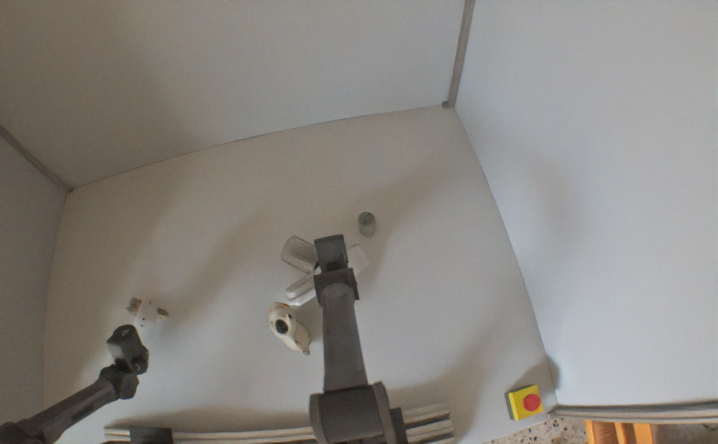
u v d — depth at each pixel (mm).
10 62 532
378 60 909
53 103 707
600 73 417
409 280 850
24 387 629
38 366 718
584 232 550
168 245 919
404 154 1022
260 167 1025
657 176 353
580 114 495
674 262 338
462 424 686
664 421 321
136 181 1034
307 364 766
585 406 566
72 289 859
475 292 827
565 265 629
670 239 343
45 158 866
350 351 404
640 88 346
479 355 757
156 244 922
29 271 781
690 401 291
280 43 797
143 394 723
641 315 411
